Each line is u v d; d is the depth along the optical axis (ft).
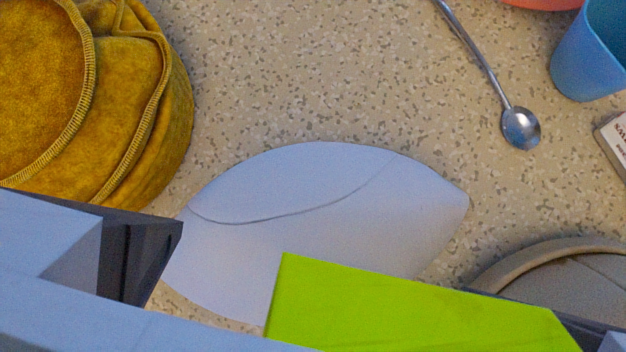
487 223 1.171
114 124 0.974
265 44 1.291
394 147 1.220
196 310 1.236
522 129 1.179
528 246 1.152
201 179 1.272
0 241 0.183
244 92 1.284
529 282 0.940
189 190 1.273
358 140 1.233
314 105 1.257
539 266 0.981
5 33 0.908
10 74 0.888
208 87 1.298
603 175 1.145
